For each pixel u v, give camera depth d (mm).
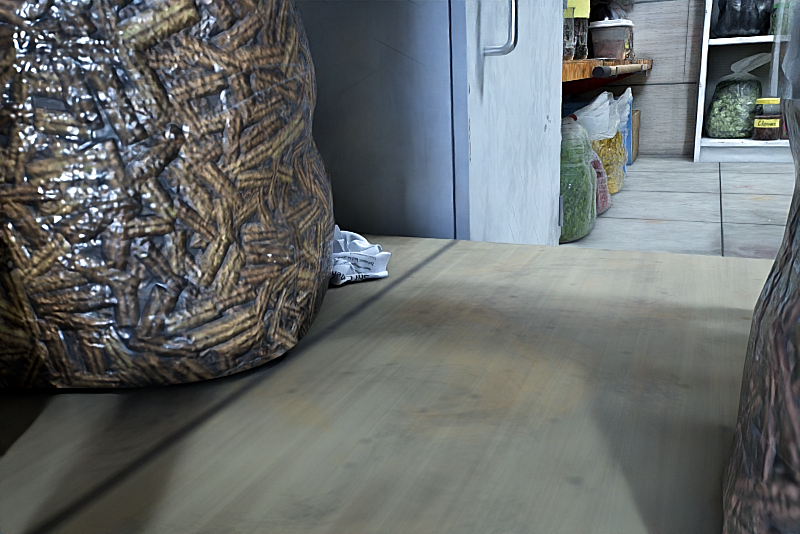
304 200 395
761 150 2454
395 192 705
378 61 672
